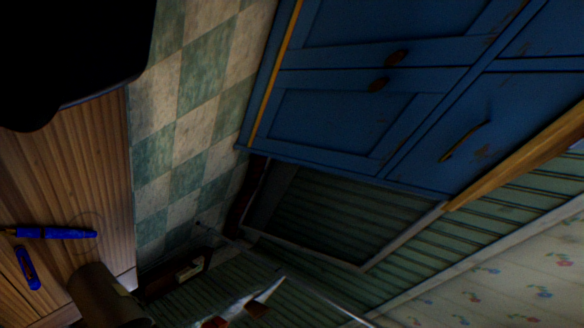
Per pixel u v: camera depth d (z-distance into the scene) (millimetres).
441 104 587
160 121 916
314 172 1201
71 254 279
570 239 711
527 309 841
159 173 1101
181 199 1288
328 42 706
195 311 1644
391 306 1183
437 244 950
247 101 991
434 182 656
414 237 998
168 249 1609
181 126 964
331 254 1322
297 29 745
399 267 1092
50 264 278
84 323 1446
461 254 909
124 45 62
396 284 1131
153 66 769
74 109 168
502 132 536
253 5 746
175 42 742
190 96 887
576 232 698
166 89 837
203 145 1075
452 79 558
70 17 54
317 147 852
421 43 570
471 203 830
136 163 1015
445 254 944
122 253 314
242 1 728
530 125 505
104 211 248
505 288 861
